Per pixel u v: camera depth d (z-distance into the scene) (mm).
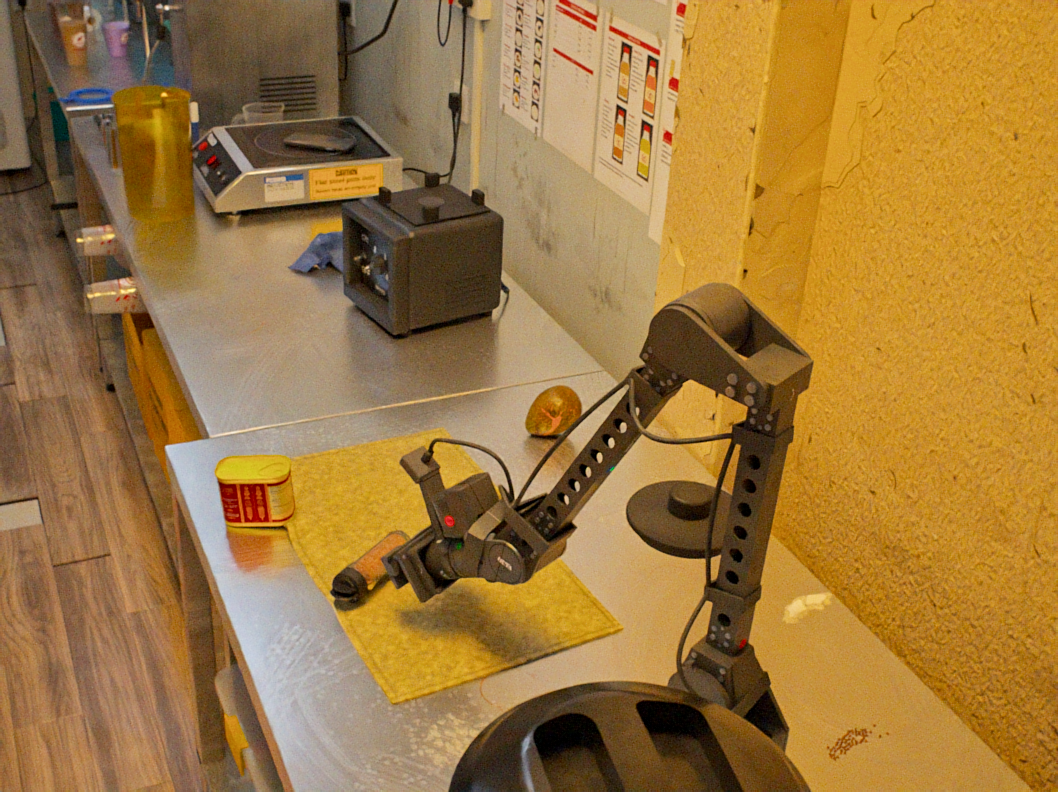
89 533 3115
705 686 1302
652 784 845
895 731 1510
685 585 1736
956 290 1613
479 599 1682
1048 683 1575
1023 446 1550
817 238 1860
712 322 1159
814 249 1870
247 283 2512
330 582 1699
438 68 3138
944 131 1588
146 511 3206
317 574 1712
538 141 2674
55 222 4637
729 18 1763
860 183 1752
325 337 2326
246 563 1733
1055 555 1531
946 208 1607
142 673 2695
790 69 1715
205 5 3050
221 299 2443
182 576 2063
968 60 1532
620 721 898
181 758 2493
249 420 2059
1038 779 1618
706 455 2010
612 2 2292
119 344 3611
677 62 2121
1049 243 1463
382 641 1601
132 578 2971
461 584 1708
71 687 2649
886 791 1427
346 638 1609
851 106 1739
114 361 3523
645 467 1992
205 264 2581
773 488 1215
